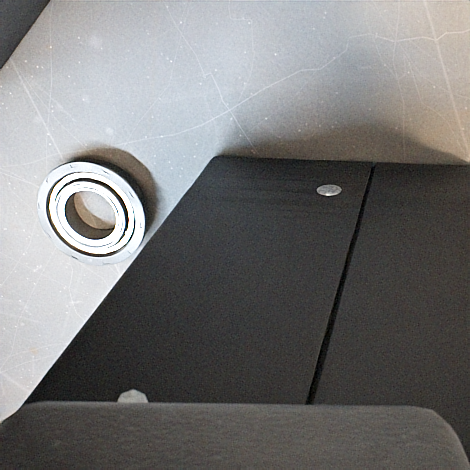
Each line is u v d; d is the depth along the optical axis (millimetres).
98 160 239
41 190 239
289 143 227
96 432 51
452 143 218
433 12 206
